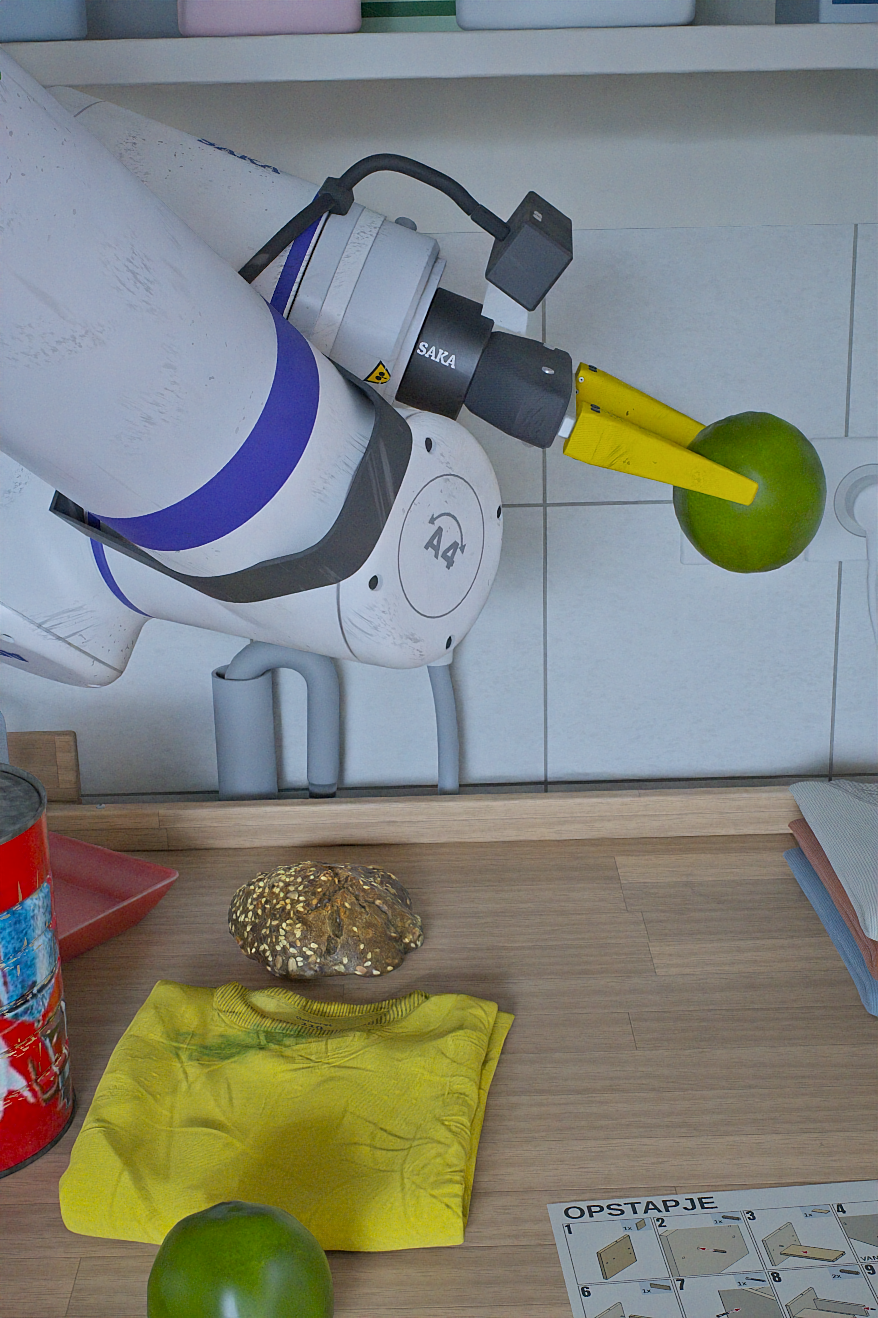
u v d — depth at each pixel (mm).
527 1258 785
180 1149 826
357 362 805
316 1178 812
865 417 1212
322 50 901
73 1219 792
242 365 608
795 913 1091
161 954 1059
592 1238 796
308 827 1191
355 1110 850
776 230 1173
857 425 1214
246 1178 815
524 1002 996
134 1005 1003
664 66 906
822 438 1213
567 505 1228
